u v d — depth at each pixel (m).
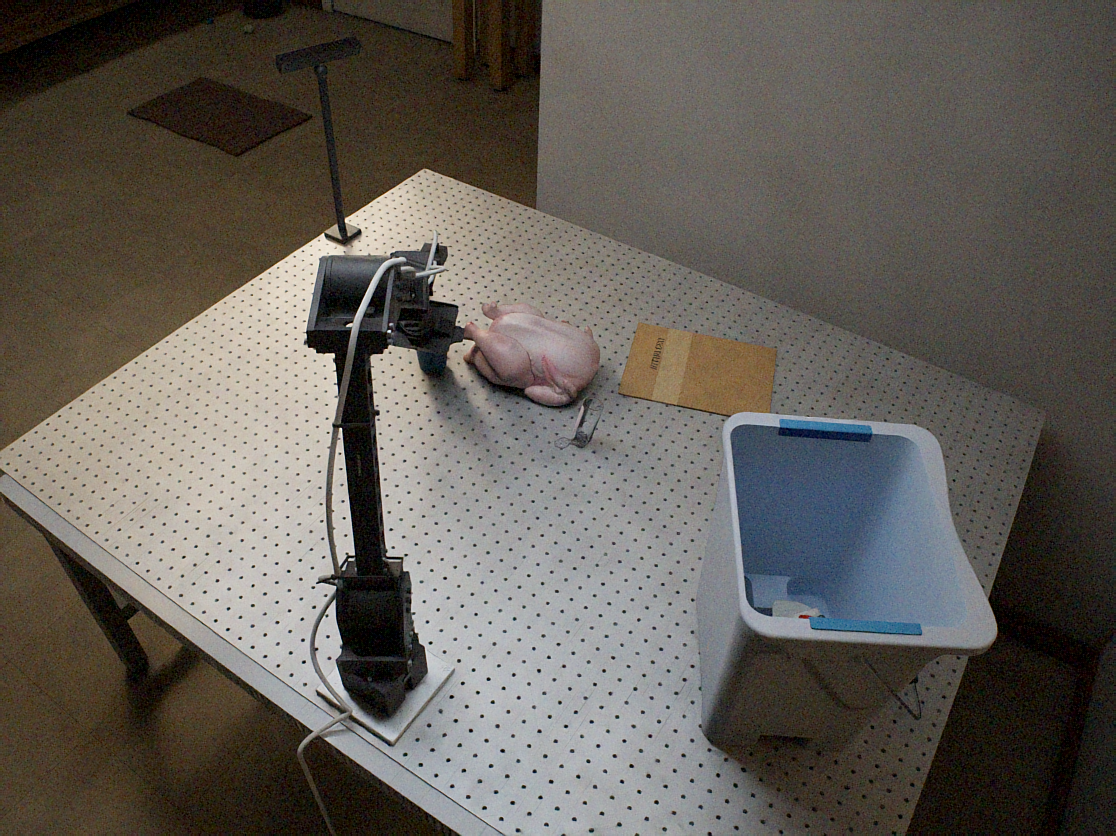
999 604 2.064
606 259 1.922
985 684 1.998
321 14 4.770
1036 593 1.982
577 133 1.936
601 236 1.986
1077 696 1.948
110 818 1.691
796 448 1.115
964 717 1.936
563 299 1.813
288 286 1.808
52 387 2.573
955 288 1.663
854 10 1.462
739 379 1.654
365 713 1.142
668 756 1.129
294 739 1.841
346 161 3.591
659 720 1.167
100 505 1.378
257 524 1.368
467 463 1.480
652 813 1.074
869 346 1.749
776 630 0.882
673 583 1.325
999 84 1.402
